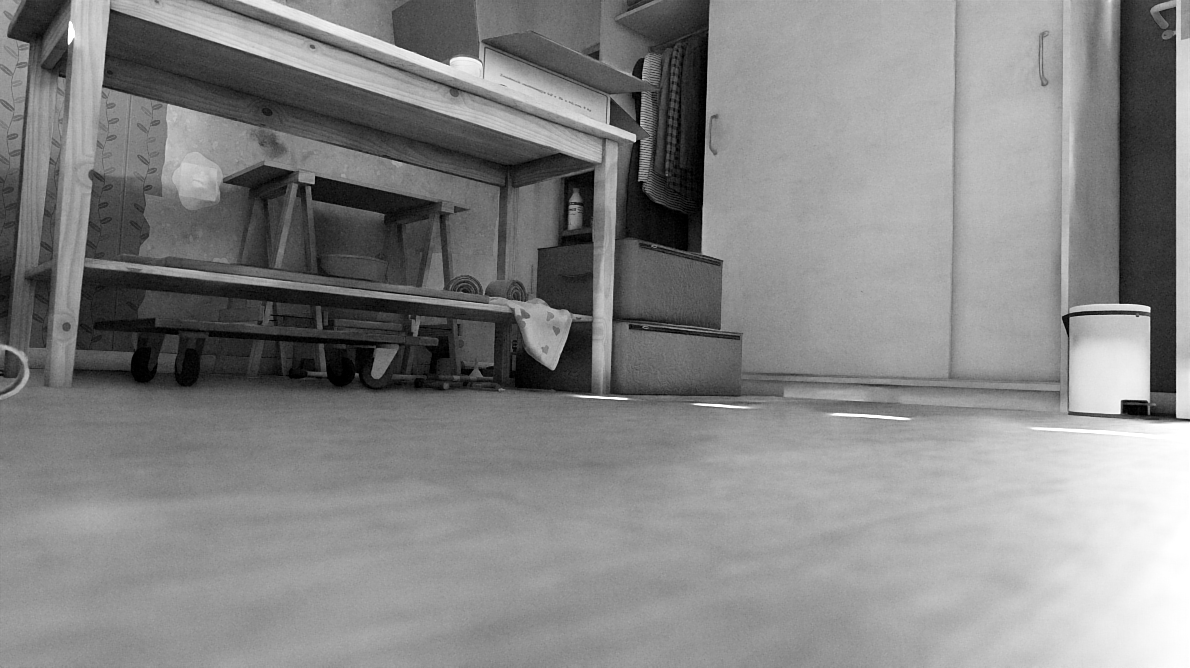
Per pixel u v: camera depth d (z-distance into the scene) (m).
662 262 2.376
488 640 0.153
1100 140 2.435
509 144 2.229
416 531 0.253
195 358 1.457
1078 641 0.167
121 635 0.148
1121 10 2.661
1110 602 0.200
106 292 2.663
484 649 0.148
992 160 2.364
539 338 1.991
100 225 2.652
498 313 1.993
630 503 0.325
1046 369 2.221
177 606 0.167
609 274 2.129
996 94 2.369
